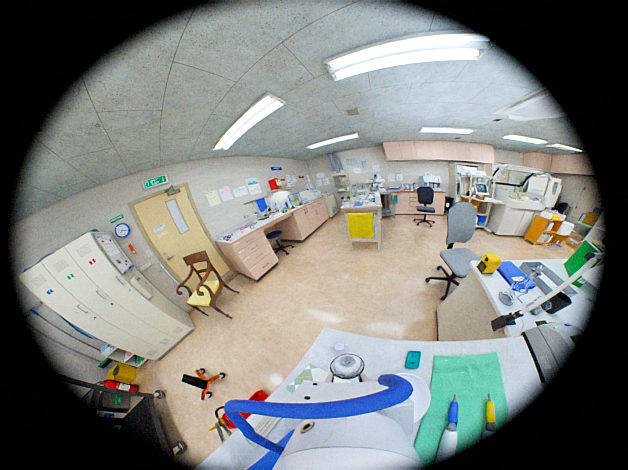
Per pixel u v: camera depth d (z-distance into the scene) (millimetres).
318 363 184
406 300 821
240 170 1888
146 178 571
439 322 409
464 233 551
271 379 354
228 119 590
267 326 938
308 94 463
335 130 1450
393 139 1716
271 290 1489
